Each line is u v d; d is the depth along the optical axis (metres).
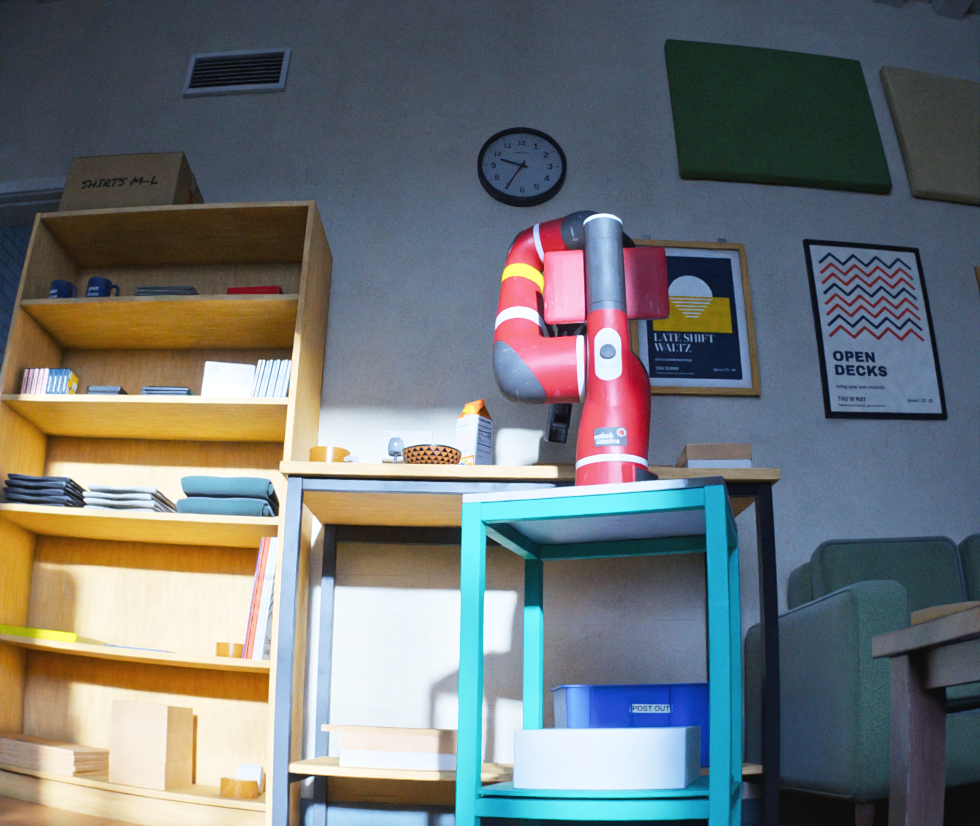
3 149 3.147
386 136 3.100
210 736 2.435
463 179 3.037
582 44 3.232
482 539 1.549
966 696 1.629
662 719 1.992
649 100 3.144
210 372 2.484
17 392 2.505
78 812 2.055
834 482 2.681
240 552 2.610
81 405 2.431
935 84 3.117
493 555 2.628
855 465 2.697
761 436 2.732
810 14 3.307
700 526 1.723
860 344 2.817
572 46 3.229
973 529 2.618
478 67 3.197
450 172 3.046
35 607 2.552
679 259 2.916
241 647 2.322
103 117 3.171
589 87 3.163
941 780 0.973
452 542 2.576
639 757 1.393
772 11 3.305
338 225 2.985
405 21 3.280
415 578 2.609
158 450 2.713
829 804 2.349
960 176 2.972
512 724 2.470
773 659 1.941
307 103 3.157
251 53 3.210
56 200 3.110
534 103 3.140
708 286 2.884
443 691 2.503
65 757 2.089
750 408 2.762
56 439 2.728
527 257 2.082
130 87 3.215
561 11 3.290
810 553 2.611
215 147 3.103
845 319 2.846
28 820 1.760
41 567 2.594
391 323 2.867
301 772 1.900
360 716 2.481
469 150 3.075
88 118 3.174
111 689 2.475
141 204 2.632
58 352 2.789
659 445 2.728
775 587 1.995
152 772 2.110
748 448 2.126
